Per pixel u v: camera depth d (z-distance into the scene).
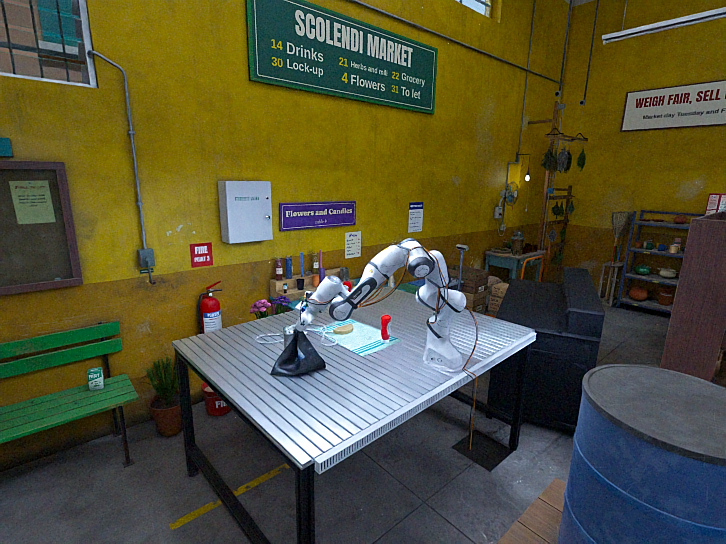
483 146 5.054
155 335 2.820
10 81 2.088
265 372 1.860
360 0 3.425
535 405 2.822
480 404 2.786
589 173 6.048
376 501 2.211
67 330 2.438
